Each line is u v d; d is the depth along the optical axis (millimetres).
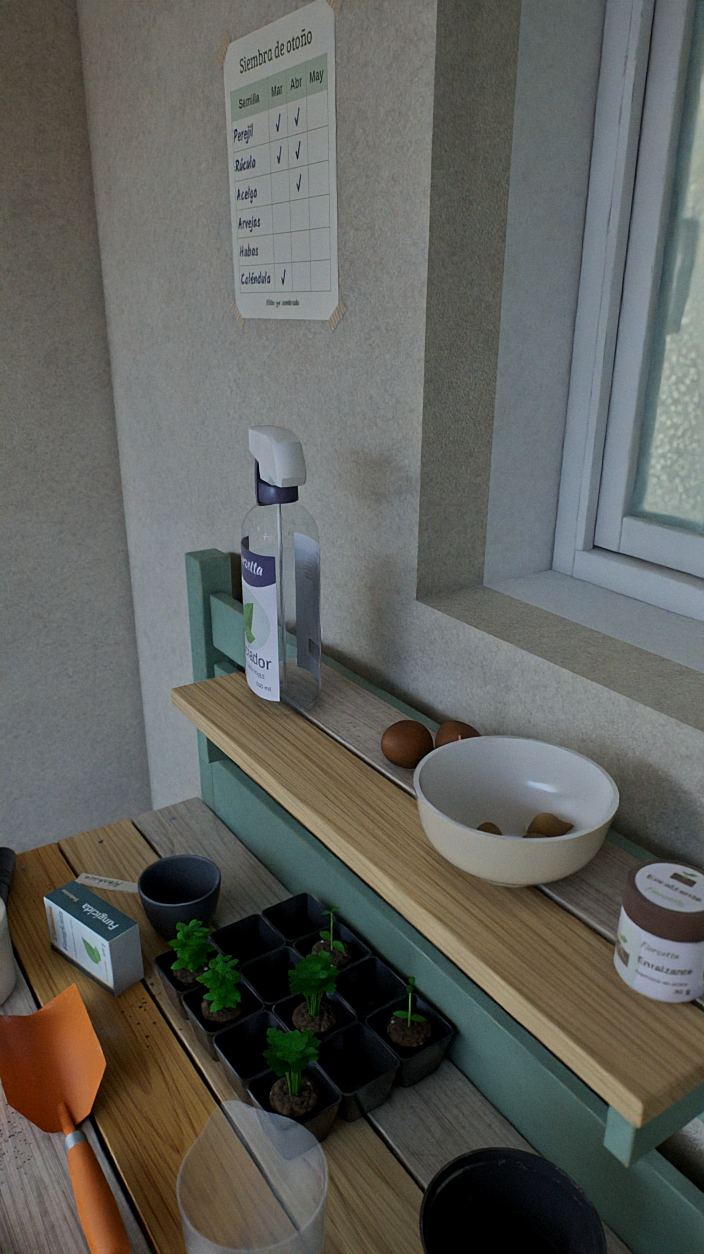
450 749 627
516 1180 641
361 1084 818
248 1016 829
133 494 1413
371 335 814
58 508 1402
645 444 842
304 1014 833
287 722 788
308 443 944
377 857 606
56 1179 733
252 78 884
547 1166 631
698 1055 454
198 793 1458
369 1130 777
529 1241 647
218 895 988
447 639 817
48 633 1459
